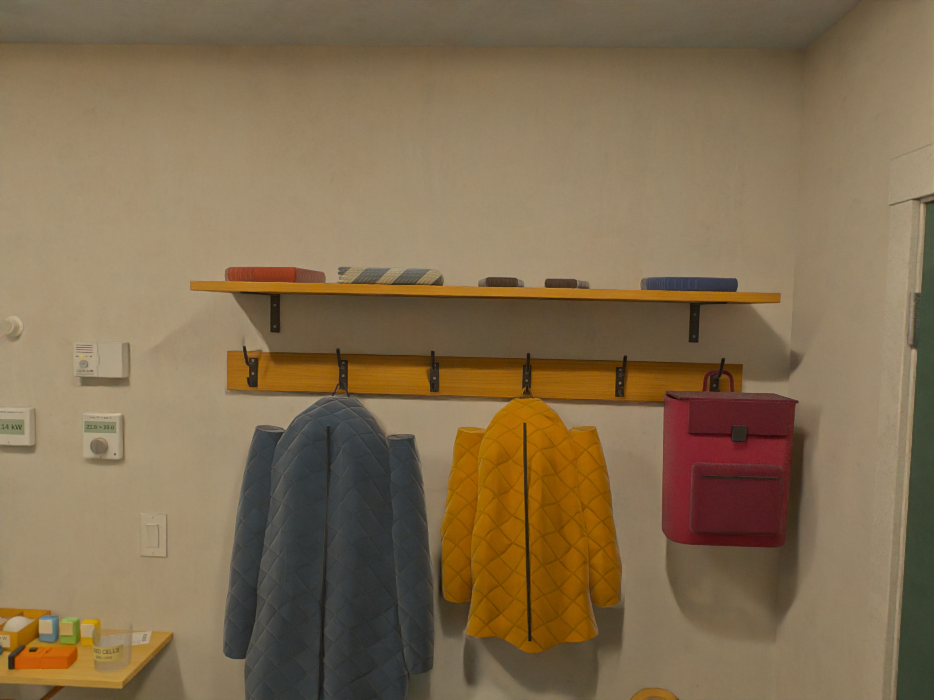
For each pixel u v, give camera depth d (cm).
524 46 178.9
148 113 184.2
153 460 189.7
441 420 185.7
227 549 190.4
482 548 172.8
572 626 174.4
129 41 181.5
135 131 184.6
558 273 182.1
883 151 138.8
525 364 182.0
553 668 188.5
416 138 181.6
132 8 161.2
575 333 182.8
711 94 177.8
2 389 190.4
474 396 183.2
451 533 176.9
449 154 181.5
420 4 155.7
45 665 170.9
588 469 170.9
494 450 169.6
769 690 186.3
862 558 142.8
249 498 176.4
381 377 183.8
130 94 184.1
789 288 179.8
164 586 191.7
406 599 176.6
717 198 179.2
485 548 172.7
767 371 181.3
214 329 186.9
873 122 142.8
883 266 137.7
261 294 172.2
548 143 180.2
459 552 176.5
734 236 179.6
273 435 176.1
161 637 188.8
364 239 183.7
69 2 158.7
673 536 166.3
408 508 174.9
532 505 168.4
